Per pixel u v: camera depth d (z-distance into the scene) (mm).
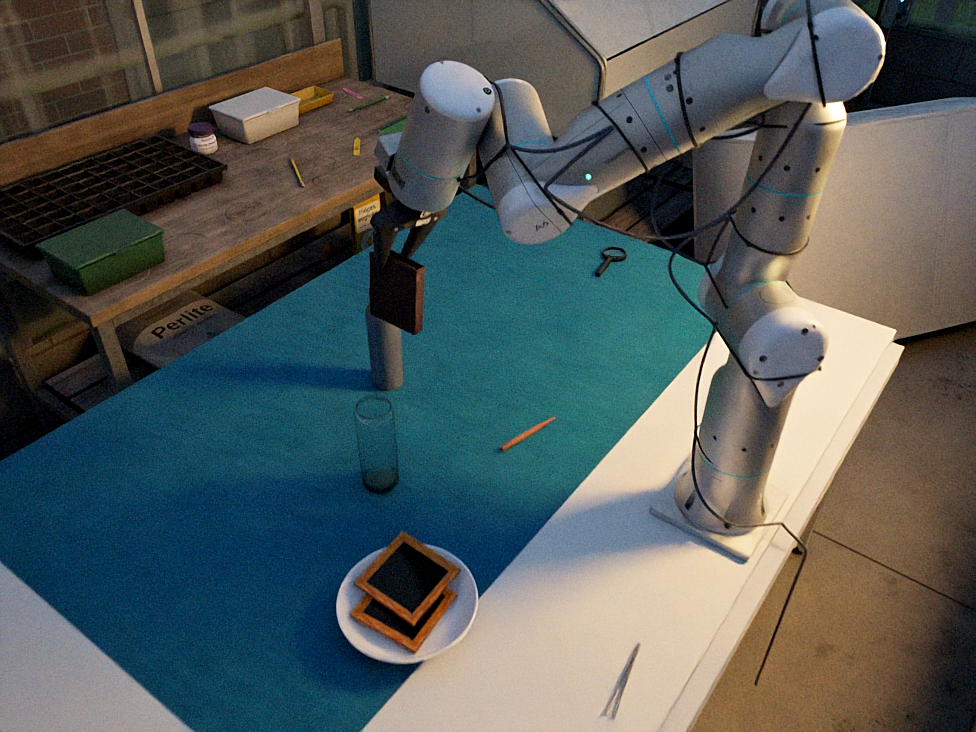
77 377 2243
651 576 1321
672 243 3678
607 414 1622
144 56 2228
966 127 2766
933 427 2756
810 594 2221
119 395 1637
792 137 1043
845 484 2542
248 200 2038
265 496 1436
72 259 1658
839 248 2736
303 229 2068
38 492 1433
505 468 1500
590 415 1618
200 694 1148
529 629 1240
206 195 2053
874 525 2416
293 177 2142
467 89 1034
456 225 2203
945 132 2743
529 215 1031
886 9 4307
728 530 1368
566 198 1024
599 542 1373
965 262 2941
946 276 2930
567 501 1442
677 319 1882
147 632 1223
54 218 1858
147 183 2004
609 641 1227
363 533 1376
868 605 2198
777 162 1069
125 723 1116
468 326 1844
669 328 1853
